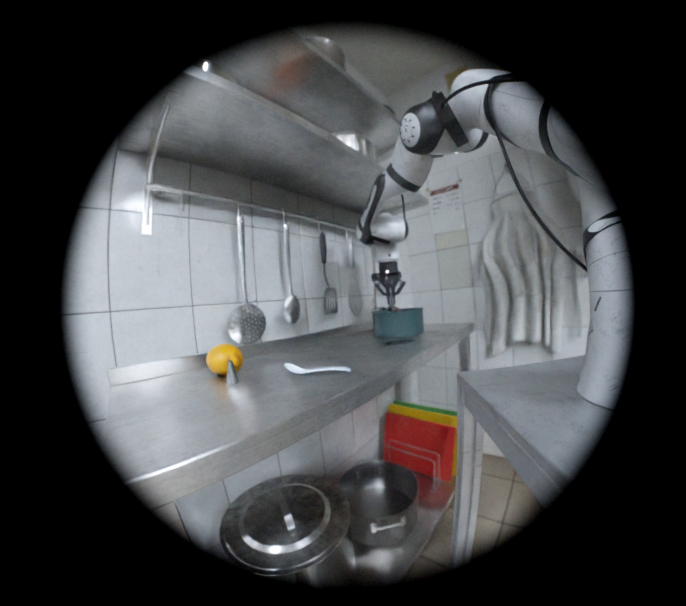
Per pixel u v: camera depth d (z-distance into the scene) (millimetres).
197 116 427
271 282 793
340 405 357
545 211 1026
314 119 885
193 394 383
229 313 678
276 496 517
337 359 592
